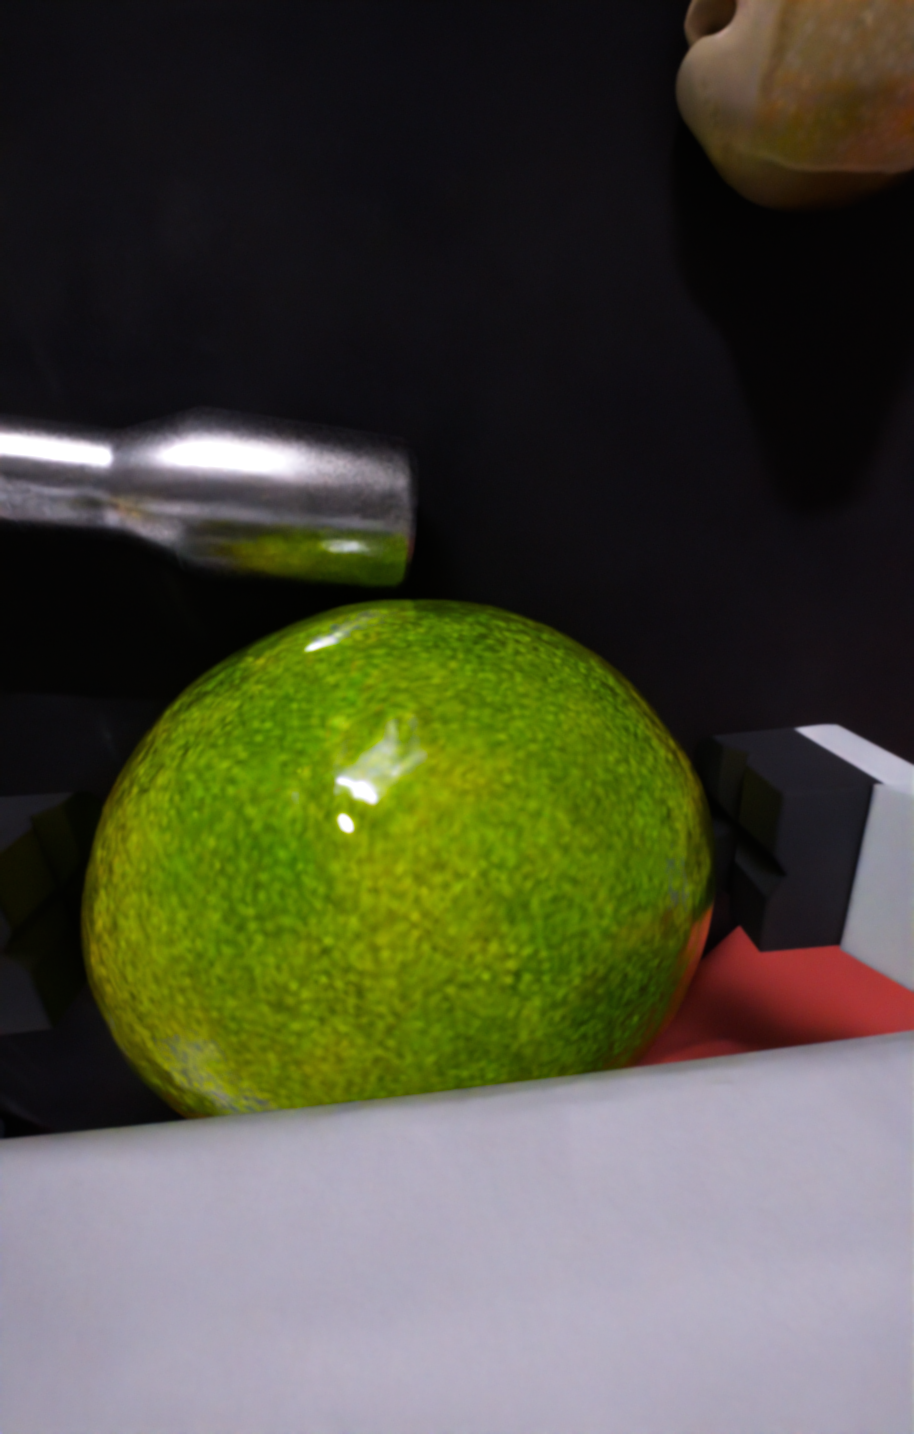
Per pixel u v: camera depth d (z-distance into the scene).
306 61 0.055
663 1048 0.145
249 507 0.058
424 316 0.067
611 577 0.090
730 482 0.087
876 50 0.051
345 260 0.063
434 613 0.052
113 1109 0.118
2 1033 0.053
